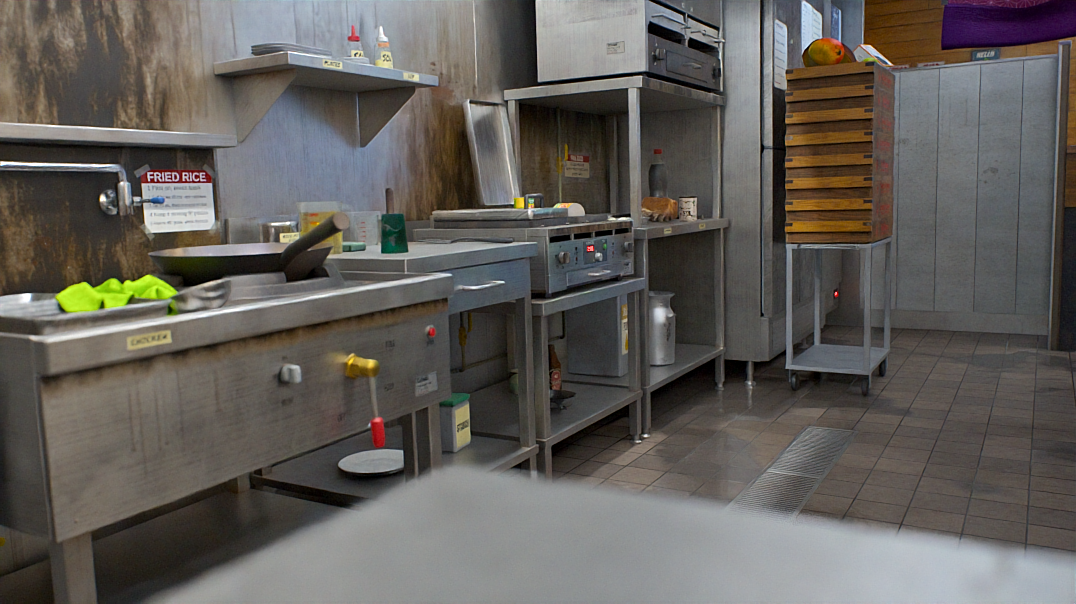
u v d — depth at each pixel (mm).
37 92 1838
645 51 3150
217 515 2095
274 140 2407
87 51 1930
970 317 5375
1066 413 3439
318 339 1565
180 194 2130
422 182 2980
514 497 389
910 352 4777
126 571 1789
